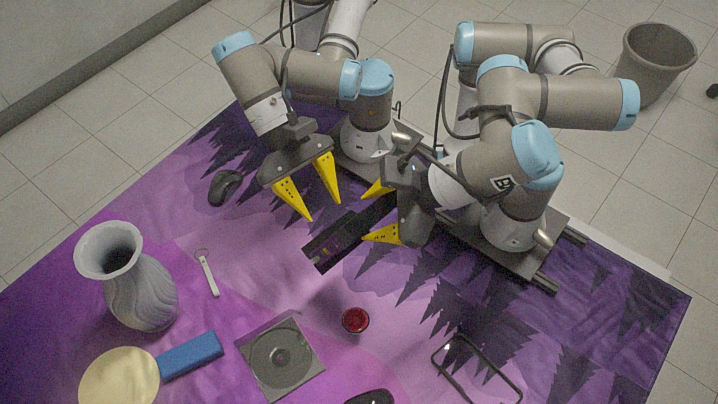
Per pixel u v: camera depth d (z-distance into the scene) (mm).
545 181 906
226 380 945
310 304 1027
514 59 637
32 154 2193
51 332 991
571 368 960
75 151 2203
